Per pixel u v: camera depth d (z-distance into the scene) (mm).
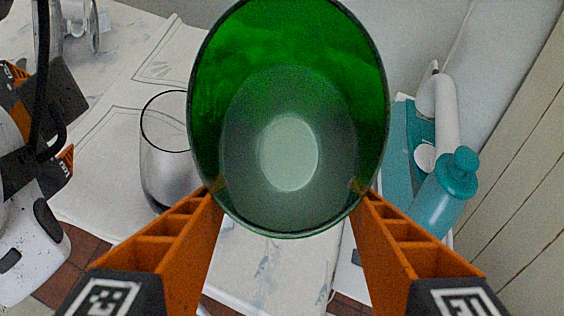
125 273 75
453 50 624
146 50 561
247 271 355
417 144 429
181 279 90
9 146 185
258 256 368
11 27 559
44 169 258
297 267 366
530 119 575
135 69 527
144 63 539
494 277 568
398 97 499
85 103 245
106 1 647
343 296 1268
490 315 63
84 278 72
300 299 345
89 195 377
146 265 93
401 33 696
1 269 188
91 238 1252
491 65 661
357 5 696
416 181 459
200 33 615
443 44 676
